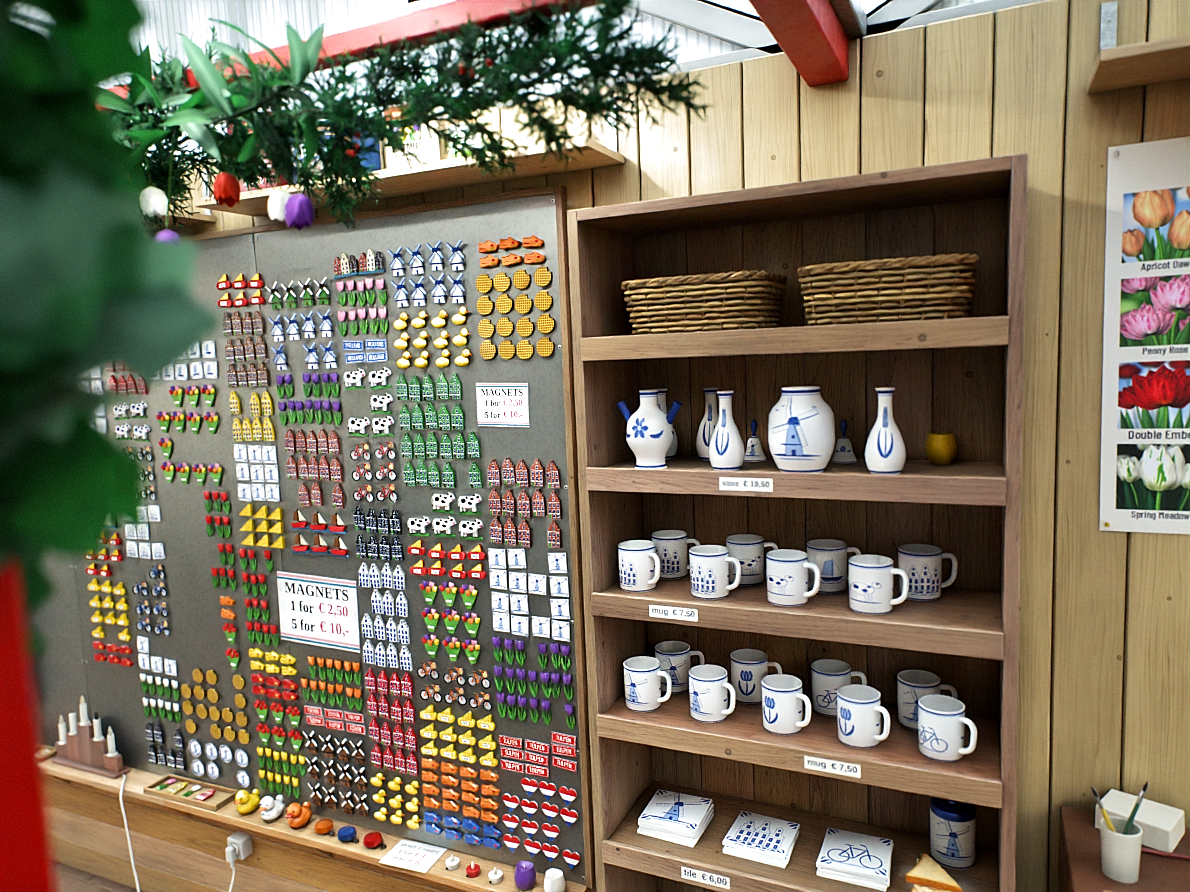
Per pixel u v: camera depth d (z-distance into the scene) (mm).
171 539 2668
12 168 475
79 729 2899
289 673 2499
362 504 2315
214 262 2440
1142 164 1478
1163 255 1481
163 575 2699
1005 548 1366
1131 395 1526
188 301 499
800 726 1621
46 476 463
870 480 1433
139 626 2777
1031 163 1550
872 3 1644
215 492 2544
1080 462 1576
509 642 2149
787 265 1738
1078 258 1537
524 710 2168
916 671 1685
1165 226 1475
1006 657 1386
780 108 1727
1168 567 1537
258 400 2423
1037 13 1518
